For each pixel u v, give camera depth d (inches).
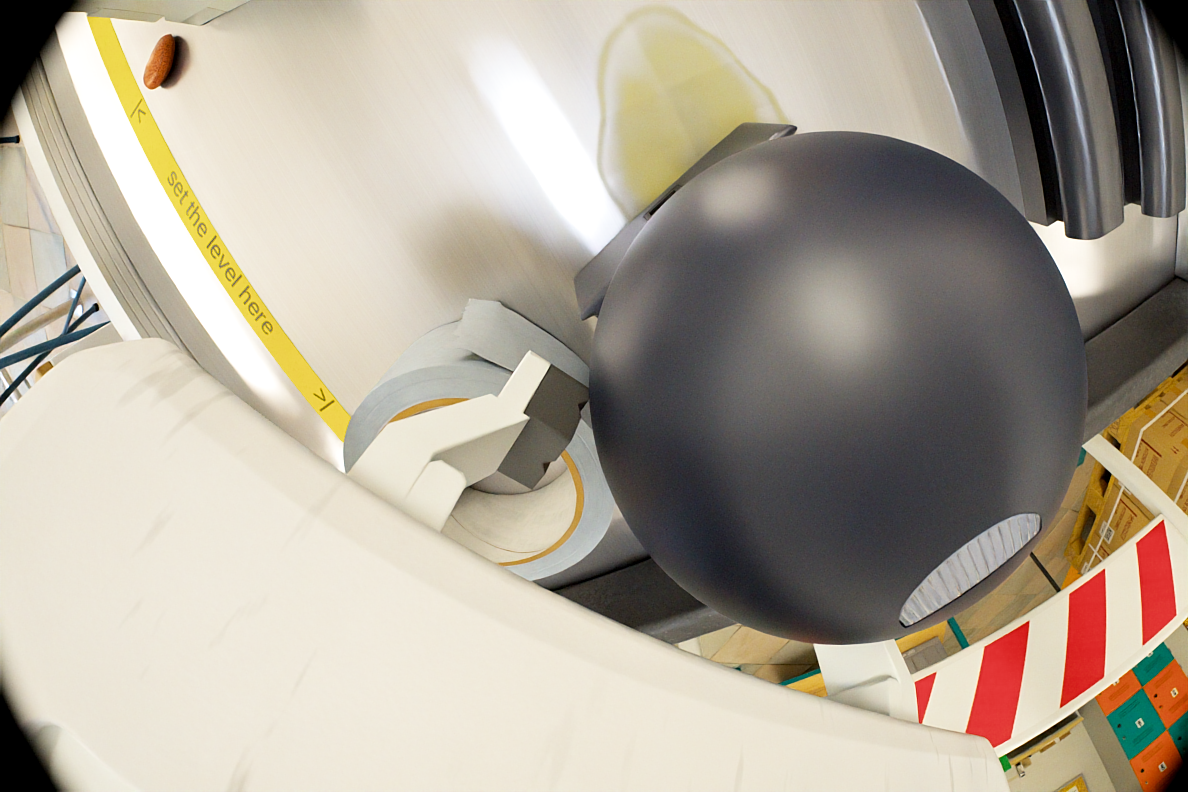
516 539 7.78
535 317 7.02
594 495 6.62
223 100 4.66
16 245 28.58
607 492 6.59
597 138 5.65
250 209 5.70
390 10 4.42
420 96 5.17
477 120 5.43
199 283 6.24
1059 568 74.72
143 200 5.21
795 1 4.51
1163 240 5.69
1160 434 39.29
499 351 5.68
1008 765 42.34
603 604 9.39
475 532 7.90
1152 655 58.96
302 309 6.71
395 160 5.62
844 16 4.56
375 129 5.34
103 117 4.12
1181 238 5.38
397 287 6.64
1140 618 13.10
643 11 4.70
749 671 79.80
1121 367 6.09
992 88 4.82
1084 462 55.94
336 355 7.19
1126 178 4.69
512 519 8.26
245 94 4.70
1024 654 16.98
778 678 82.94
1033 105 4.40
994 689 16.70
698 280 2.17
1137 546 15.90
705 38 4.89
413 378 5.54
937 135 5.40
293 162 5.43
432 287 6.68
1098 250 6.11
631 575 9.70
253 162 5.31
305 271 6.37
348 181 5.70
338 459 8.38
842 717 2.18
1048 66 3.47
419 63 4.91
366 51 4.70
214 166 5.21
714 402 2.05
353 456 6.18
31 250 29.92
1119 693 60.34
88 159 4.44
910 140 5.49
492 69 5.06
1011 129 5.08
